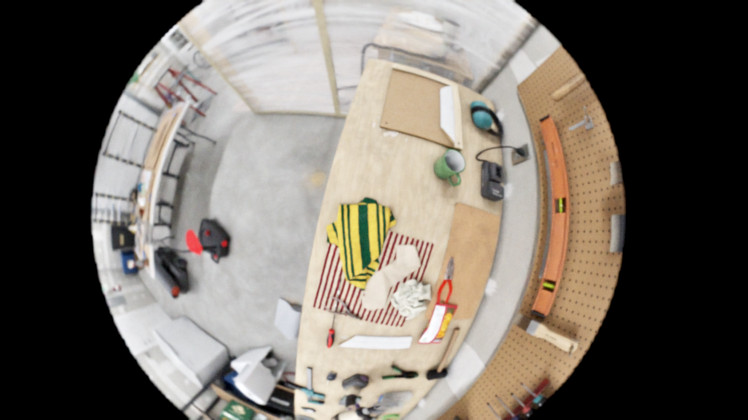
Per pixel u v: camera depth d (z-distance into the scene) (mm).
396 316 537
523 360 175
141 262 572
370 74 593
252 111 1525
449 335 530
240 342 1367
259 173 1480
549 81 152
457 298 537
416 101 572
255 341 1375
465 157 571
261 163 1485
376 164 567
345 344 514
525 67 253
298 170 1480
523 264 383
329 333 515
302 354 525
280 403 891
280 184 1473
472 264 545
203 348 1020
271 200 1465
